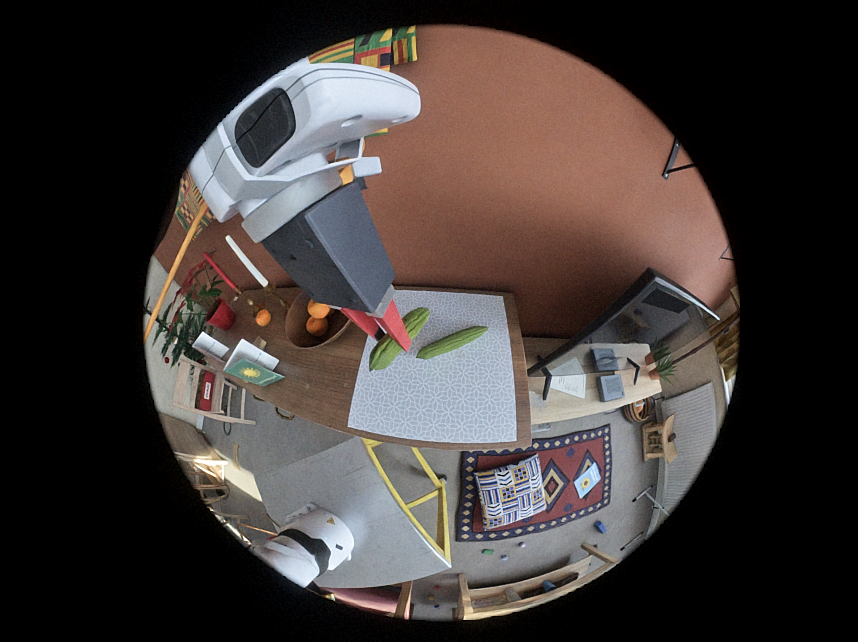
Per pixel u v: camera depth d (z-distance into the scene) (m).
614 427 0.845
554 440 0.873
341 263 0.083
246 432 0.746
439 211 0.327
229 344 0.385
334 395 0.341
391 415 0.326
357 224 0.086
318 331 0.382
